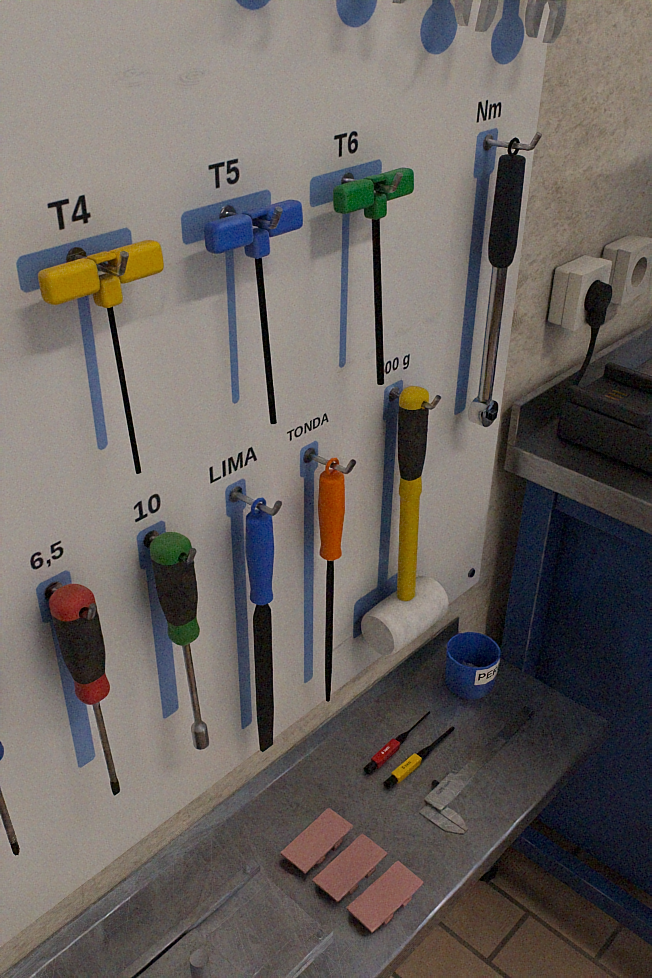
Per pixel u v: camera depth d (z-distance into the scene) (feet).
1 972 2.957
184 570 2.524
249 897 3.268
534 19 2.718
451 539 3.912
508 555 4.586
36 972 3.066
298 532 3.088
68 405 2.207
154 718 2.909
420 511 3.630
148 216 2.166
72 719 2.636
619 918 4.877
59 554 2.365
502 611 4.803
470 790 3.703
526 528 4.232
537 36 2.997
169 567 2.493
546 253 3.722
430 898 3.308
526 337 3.868
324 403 2.923
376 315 2.717
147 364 2.336
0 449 2.115
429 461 3.533
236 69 2.186
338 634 3.534
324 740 3.907
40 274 1.911
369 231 2.762
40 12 1.797
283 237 2.512
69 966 3.086
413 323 3.108
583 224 3.853
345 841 3.501
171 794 3.136
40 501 2.256
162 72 2.045
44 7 1.799
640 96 3.790
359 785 3.718
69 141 1.947
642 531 3.832
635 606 4.161
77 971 3.072
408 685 4.182
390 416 3.222
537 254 3.674
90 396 2.244
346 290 2.790
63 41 1.853
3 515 2.192
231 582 2.929
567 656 4.567
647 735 4.410
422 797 3.673
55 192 1.969
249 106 2.257
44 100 1.872
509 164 2.953
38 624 2.404
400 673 4.190
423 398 3.092
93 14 1.877
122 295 2.038
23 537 2.260
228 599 2.951
